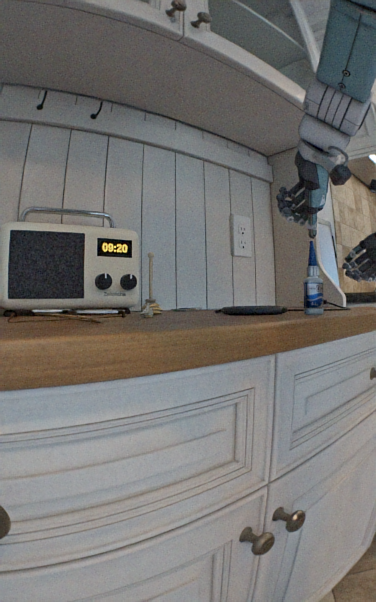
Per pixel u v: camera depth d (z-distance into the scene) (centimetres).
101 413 21.9
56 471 19.7
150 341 21.6
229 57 52.2
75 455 21.1
